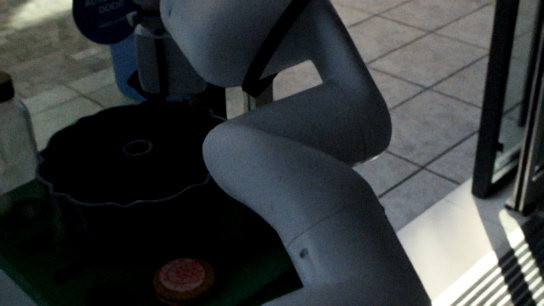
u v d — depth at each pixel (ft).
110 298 2.722
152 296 2.802
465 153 10.112
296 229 1.837
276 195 1.871
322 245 1.793
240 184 1.948
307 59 2.305
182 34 2.283
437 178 9.610
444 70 12.399
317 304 1.680
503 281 7.843
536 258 8.157
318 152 1.901
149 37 3.301
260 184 1.896
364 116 2.117
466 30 13.874
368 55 13.009
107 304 2.733
